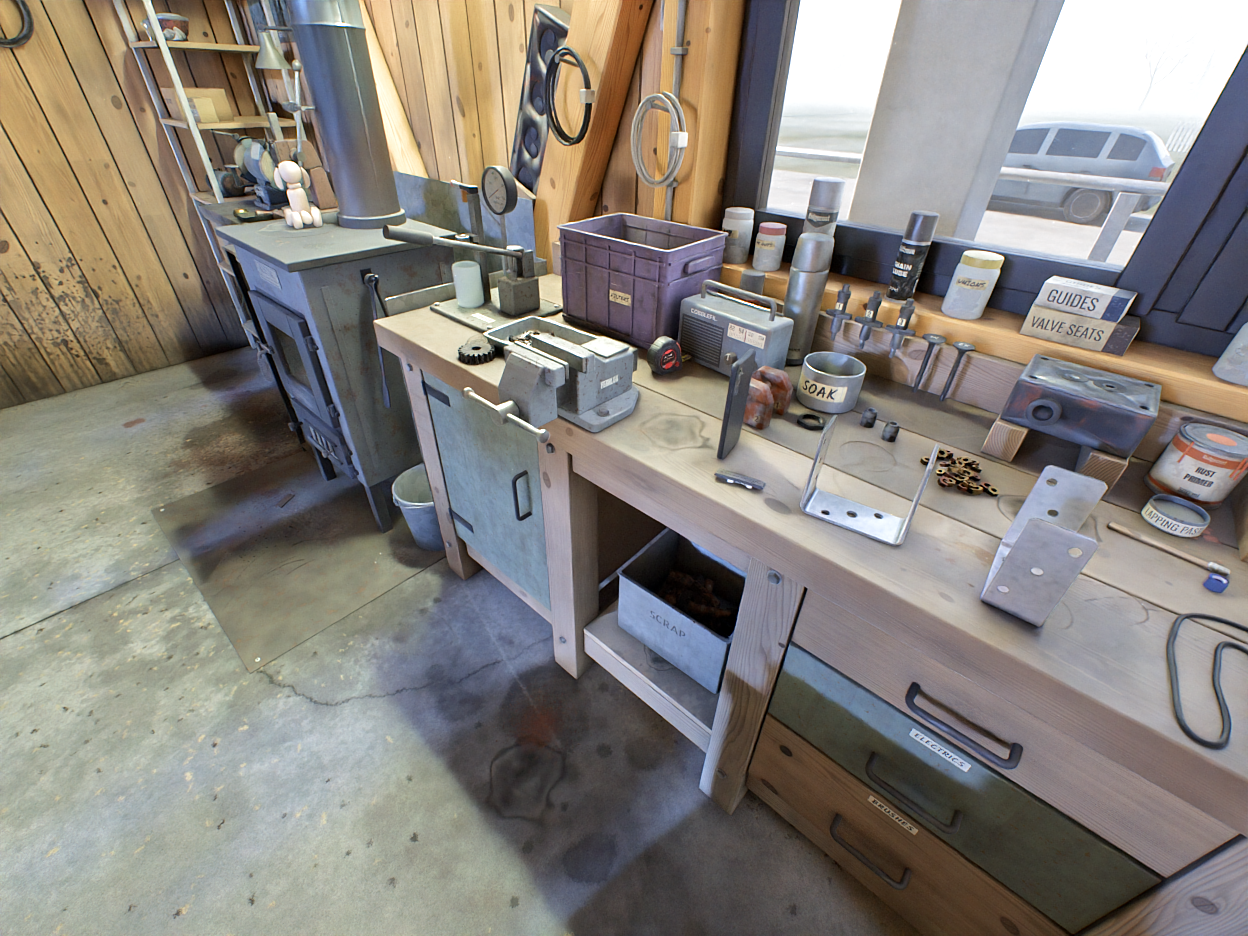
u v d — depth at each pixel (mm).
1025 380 823
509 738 1350
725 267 1293
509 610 1675
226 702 1409
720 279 1316
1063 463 877
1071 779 628
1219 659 571
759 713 979
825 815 981
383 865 1127
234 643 1551
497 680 1479
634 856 1151
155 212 2702
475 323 1282
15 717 1363
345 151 1549
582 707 1421
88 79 2370
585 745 1340
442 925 1049
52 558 1806
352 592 1715
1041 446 918
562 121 1461
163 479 2168
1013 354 976
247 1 2544
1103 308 883
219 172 2612
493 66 1695
